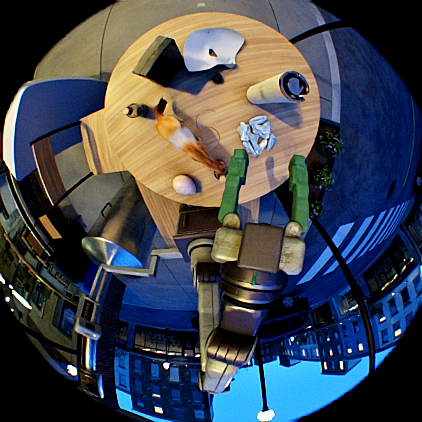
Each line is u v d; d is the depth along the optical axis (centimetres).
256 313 9.8
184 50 19.2
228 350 8.7
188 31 16.1
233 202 15.5
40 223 86.2
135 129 33.6
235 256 12.0
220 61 22.6
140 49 17.7
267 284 9.7
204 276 33.1
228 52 21.7
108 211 73.4
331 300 1228.3
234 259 12.0
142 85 25.8
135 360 797.5
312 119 33.4
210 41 18.5
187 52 20.0
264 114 33.7
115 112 29.0
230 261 12.1
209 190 48.3
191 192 42.8
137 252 69.7
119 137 34.1
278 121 34.8
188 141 27.0
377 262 643.3
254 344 9.0
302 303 389.9
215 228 47.9
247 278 10.2
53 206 37.6
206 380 9.0
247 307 10.2
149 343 1155.2
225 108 32.7
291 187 15.3
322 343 1027.1
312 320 1521.9
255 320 9.8
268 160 42.6
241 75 26.6
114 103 27.2
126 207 80.3
